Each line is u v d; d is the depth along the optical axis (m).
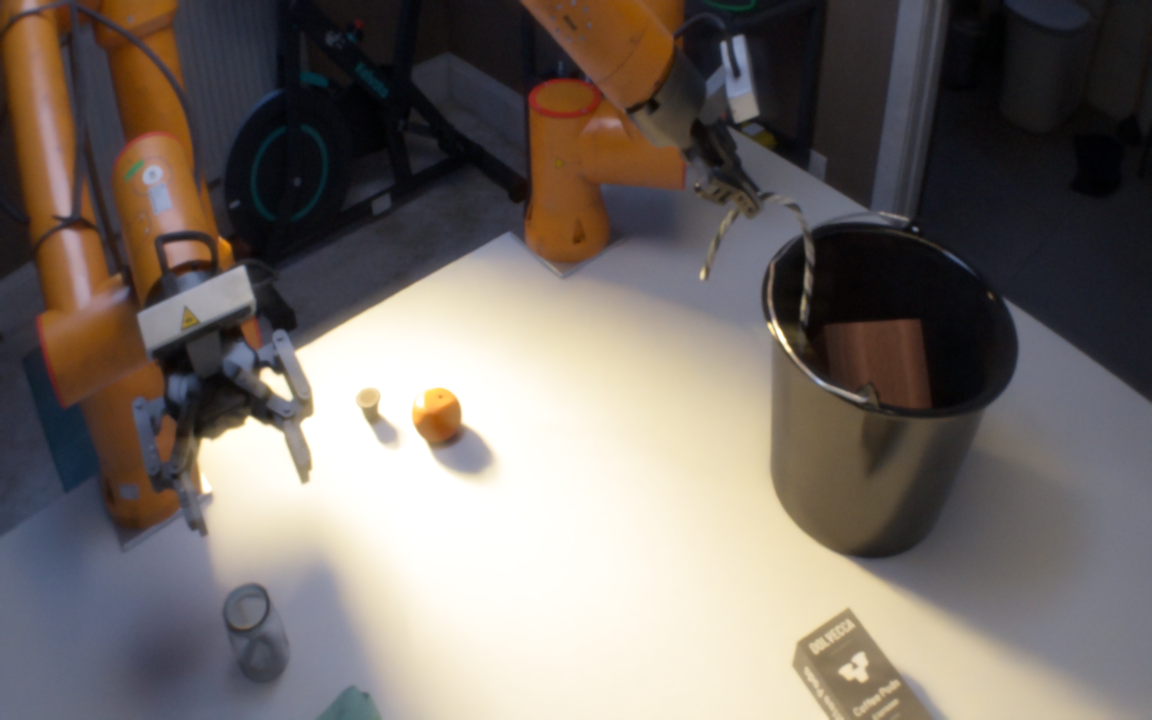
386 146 2.881
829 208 1.586
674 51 0.817
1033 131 3.474
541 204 1.426
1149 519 1.070
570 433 1.195
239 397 0.637
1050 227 2.970
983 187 3.141
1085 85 3.661
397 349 1.312
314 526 1.078
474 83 3.367
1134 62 3.462
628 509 1.105
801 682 0.934
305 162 2.608
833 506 1.014
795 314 1.128
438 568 1.039
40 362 2.427
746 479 1.139
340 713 0.885
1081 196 3.136
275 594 1.004
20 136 0.747
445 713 0.907
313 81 2.494
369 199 2.851
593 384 1.262
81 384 0.721
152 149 0.695
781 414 1.034
